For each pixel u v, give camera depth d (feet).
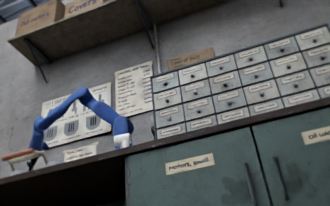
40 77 9.282
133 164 4.661
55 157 7.664
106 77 8.368
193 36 8.017
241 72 5.894
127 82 7.972
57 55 9.281
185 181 4.266
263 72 5.736
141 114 7.406
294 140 4.035
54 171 5.057
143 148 4.695
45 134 8.074
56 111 6.774
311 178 3.755
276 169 3.821
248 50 6.076
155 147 4.654
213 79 6.025
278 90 5.500
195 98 5.965
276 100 5.392
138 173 4.563
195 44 7.868
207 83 6.034
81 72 8.788
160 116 6.033
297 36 5.855
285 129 4.142
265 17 7.529
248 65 5.917
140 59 8.260
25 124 8.558
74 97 6.840
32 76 9.428
